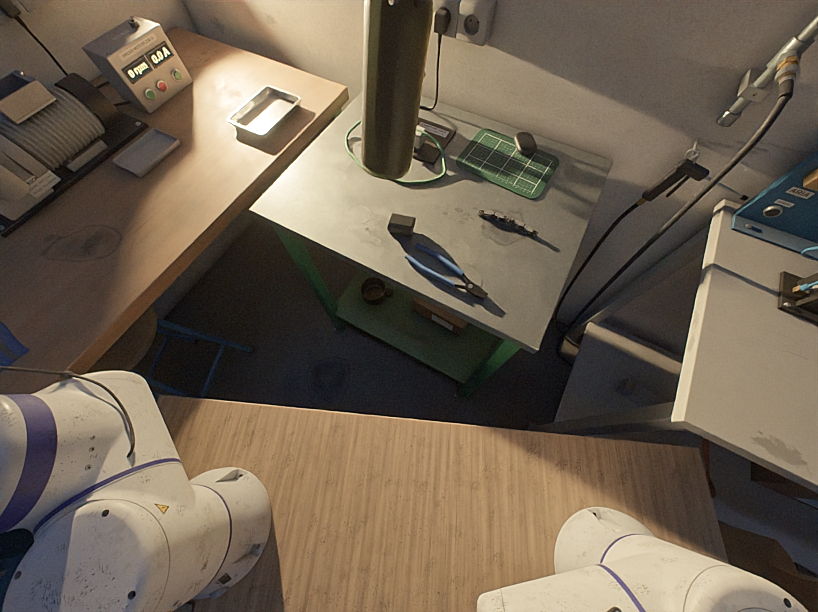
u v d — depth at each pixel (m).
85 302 0.690
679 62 0.641
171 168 0.852
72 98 0.772
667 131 0.745
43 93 0.729
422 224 0.767
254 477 0.624
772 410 0.585
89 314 0.678
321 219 0.777
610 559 0.471
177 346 1.586
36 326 0.668
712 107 0.672
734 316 0.662
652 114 0.733
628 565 0.409
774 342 0.638
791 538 1.061
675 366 1.301
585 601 0.370
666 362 1.308
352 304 1.430
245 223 1.854
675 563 0.391
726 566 0.365
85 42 0.975
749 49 0.582
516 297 0.685
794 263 0.713
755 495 1.112
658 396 1.253
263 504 0.590
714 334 0.646
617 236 1.045
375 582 0.564
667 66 0.655
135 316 0.707
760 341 0.639
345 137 0.883
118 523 0.365
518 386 1.490
